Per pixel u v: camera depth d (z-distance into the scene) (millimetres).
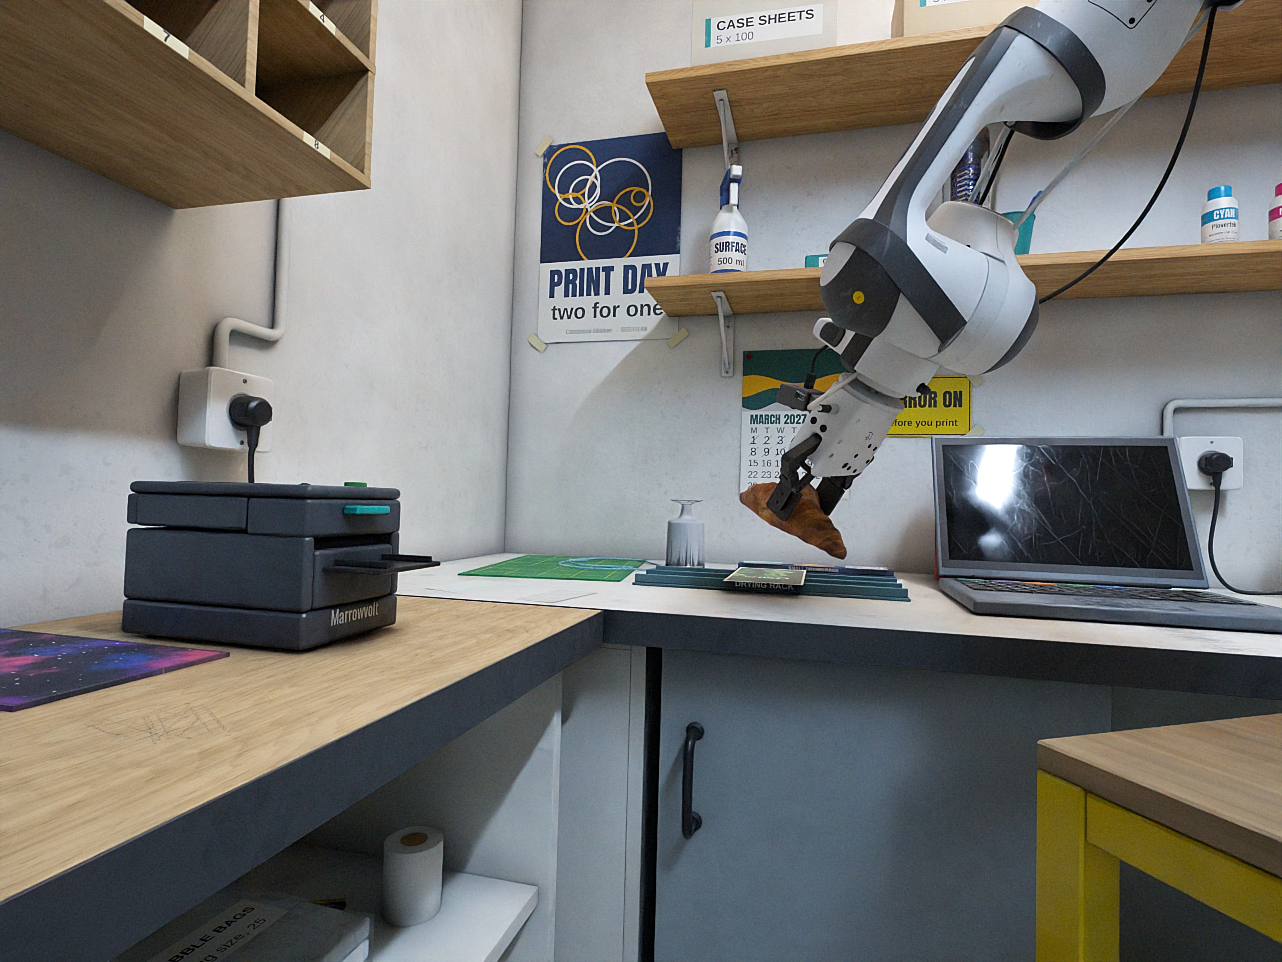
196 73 457
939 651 631
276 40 582
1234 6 511
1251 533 1075
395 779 732
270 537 487
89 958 211
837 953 682
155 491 517
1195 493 1096
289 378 833
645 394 1340
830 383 1247
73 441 594
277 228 811
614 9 1390
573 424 1377
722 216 1189
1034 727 645
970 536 972
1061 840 358
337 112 626
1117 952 353
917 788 669
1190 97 1120
